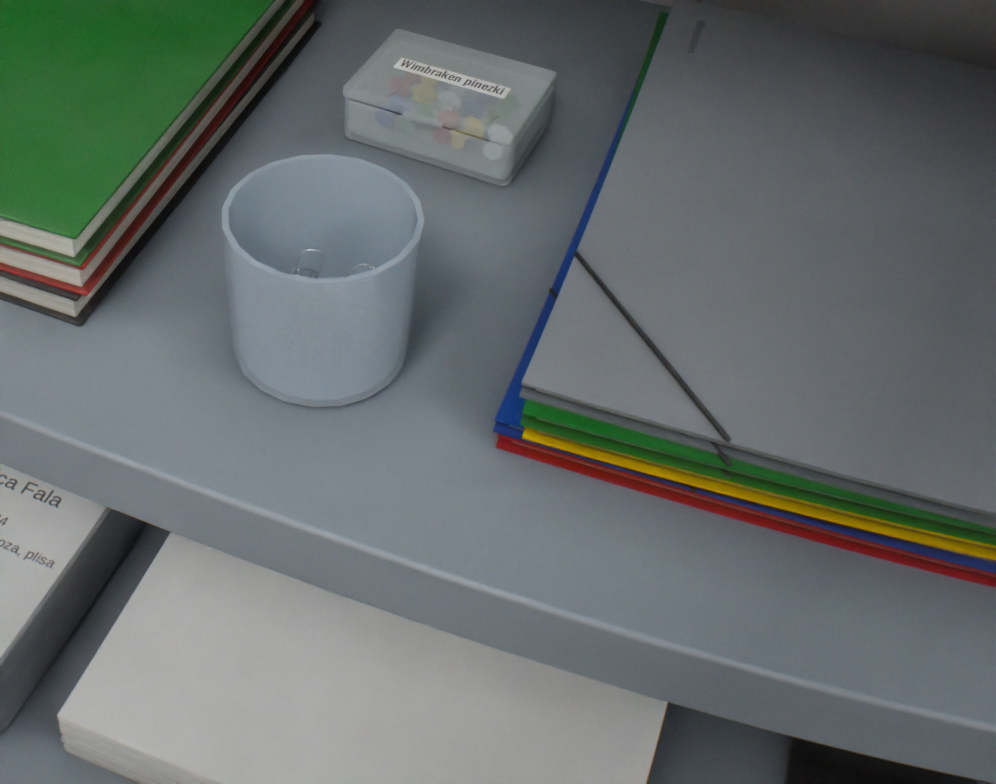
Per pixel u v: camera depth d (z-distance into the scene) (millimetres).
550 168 478
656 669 313
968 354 344
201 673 642
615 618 315
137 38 492
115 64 477
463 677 633
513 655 642
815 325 360
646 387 344
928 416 326
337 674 639
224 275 435
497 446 366
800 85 466
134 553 757
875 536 320
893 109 450
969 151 426
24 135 440
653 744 589
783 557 326
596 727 601
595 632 316
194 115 467
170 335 412
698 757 619
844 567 320
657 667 313
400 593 343
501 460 363
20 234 409
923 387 335
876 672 291
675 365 351
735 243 393
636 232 400
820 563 323
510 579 328
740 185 417
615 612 316
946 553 312
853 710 289
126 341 410
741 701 306
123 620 672
